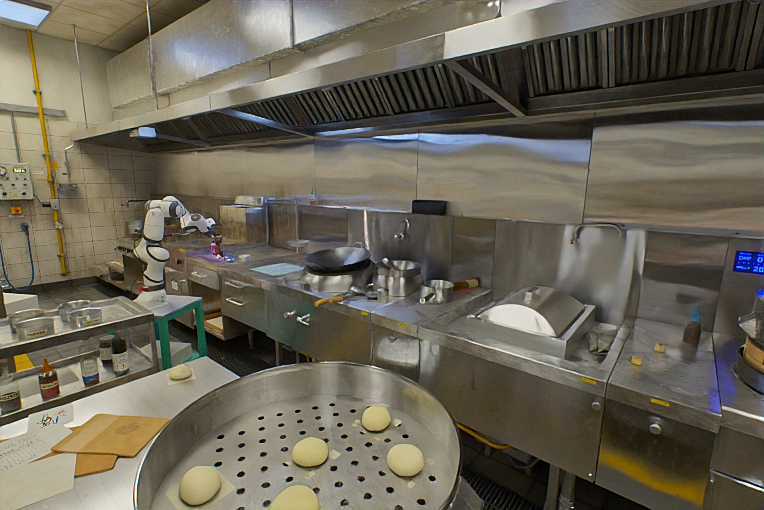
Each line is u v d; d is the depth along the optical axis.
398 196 2.947
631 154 1.963
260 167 4.051
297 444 0.717
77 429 0.995
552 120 2.179
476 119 2.377
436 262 2.671
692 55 1.632
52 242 4.967
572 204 2.172
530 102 2.124
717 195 1.775
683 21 1.549
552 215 2.249
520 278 2.306
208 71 3.337
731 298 1.706
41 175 4.799
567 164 2.160
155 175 5.811
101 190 5.306
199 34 3.347
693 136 1.800
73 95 4.941
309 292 2.301
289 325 2.483
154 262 2.402
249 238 3.761
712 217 1.796
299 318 2.347
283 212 3.713
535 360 1.453
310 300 2.276
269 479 0.664
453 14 1.953
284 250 3.690
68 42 4.836
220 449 0.815
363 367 0.902
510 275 2.343
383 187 3.029
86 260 5.275
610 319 2.025
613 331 1.851
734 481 1.170
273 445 0.749
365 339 2.052
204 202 4.708
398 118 2.702
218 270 2.953
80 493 0.808
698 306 1.784
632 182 1.977
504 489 1.849
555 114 2.113
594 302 2.063
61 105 4.862
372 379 0.901
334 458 0.716
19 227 4.703
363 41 2.341
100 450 0.923
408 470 0.667
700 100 1.721
